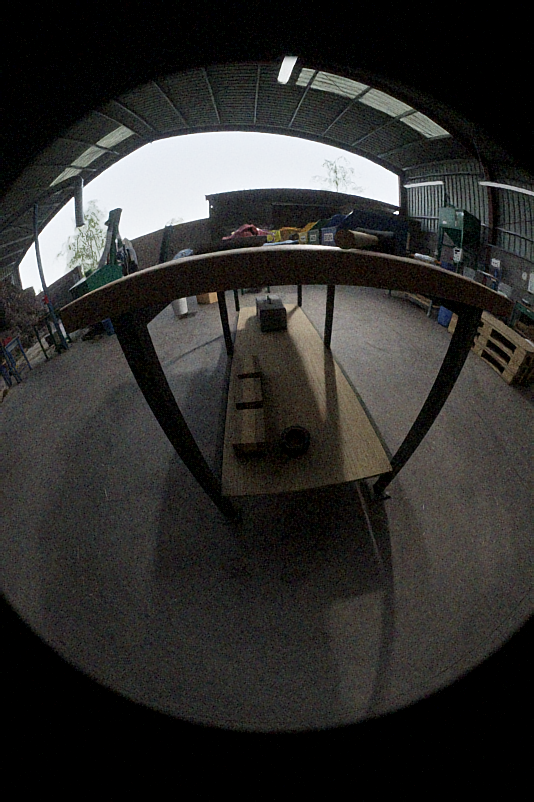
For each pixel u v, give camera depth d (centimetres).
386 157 359.5
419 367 149.7
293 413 88.1
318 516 73.8
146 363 28.8
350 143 344.3
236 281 18.8
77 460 90.7
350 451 71.9
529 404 101.7
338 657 27.0
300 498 80.5
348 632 35.4
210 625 39.4
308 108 168.5
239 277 18.6
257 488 63.3
